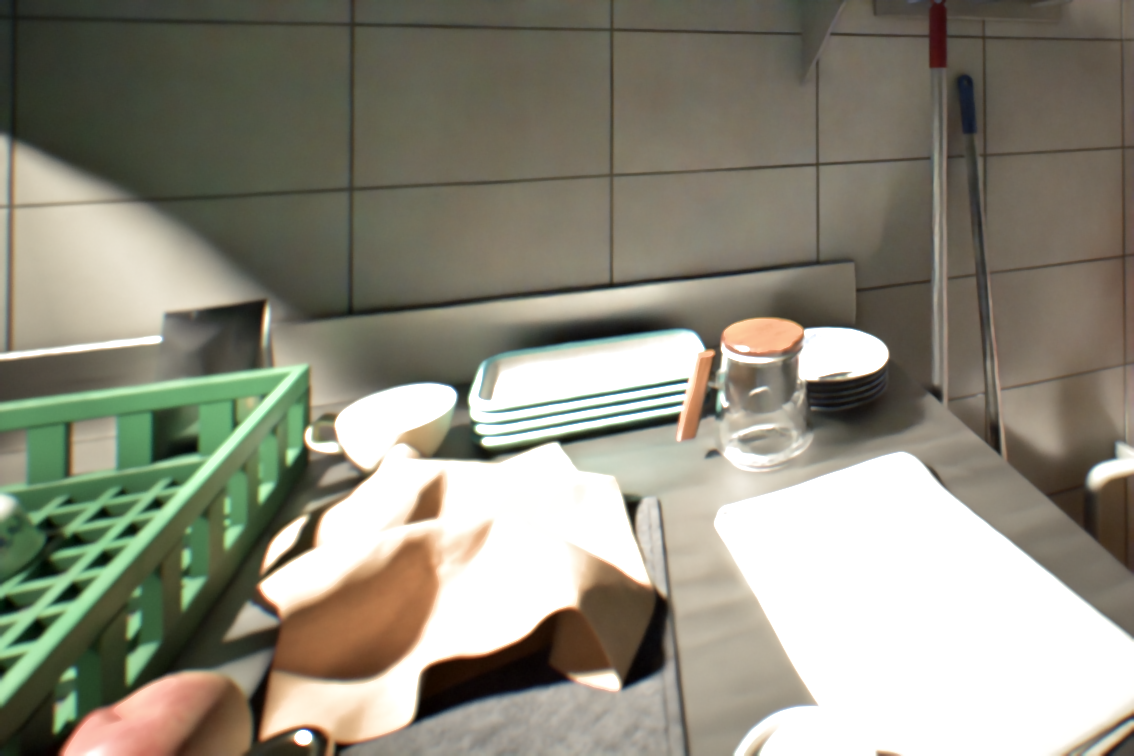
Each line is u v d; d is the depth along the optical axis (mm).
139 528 566
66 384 708
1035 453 1164
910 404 787
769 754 349
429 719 399
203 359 659
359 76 817
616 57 924
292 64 793
